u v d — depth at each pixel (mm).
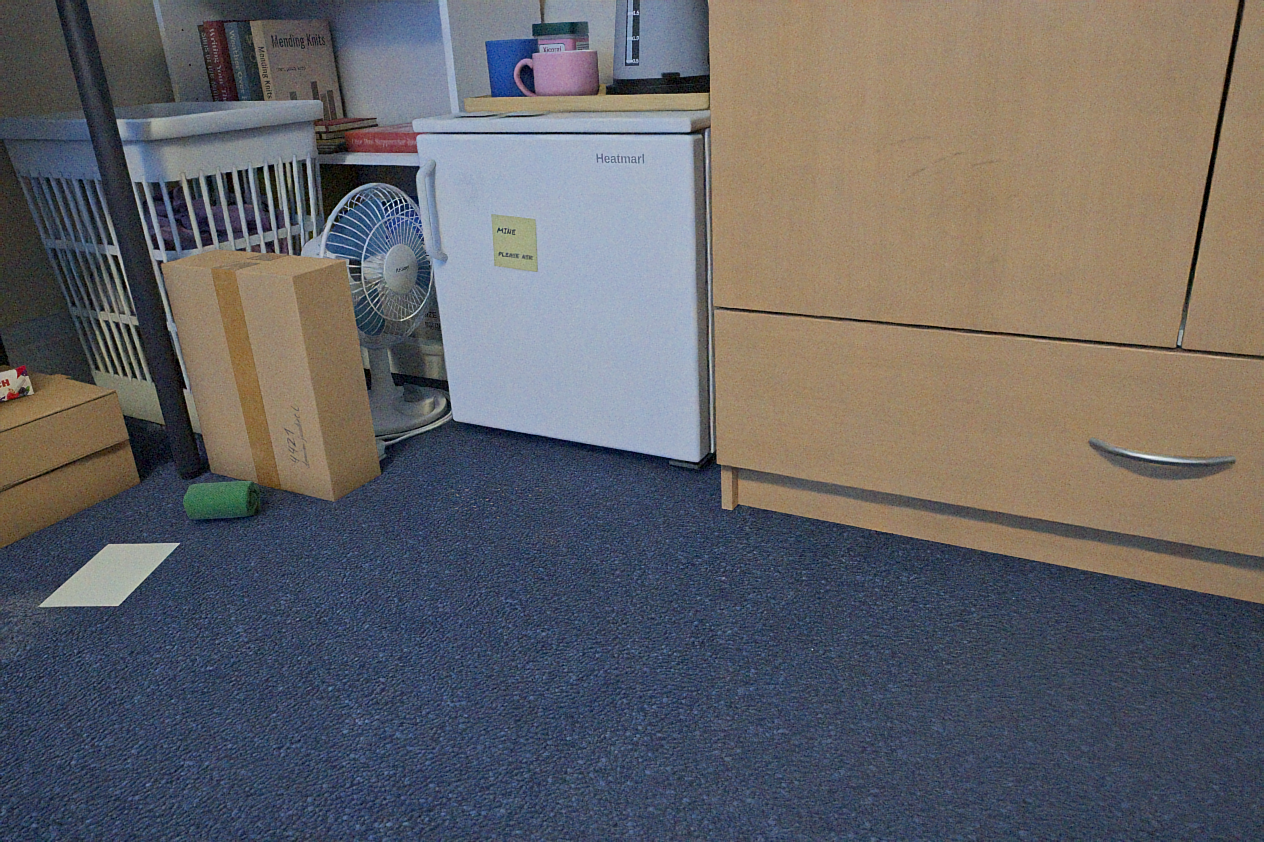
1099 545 1083
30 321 1727
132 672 1008
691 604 1076
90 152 1454
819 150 1029
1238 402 927
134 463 1442
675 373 1320
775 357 1145
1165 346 940
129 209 1305
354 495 1380
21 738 918
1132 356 957
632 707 916
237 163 1497
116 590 1165
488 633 1042
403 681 971
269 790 837
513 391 1471
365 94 1980
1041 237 957
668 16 1352
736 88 1047
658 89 1371
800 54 1002
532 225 1340
